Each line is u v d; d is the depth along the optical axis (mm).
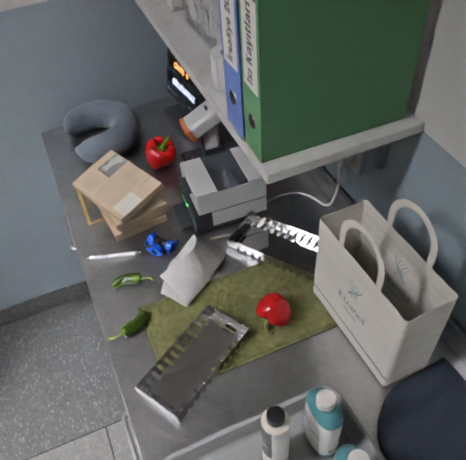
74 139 1629
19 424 1953
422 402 1001
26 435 1924
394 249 1012
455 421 973
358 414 1002
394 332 902
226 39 857
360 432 937
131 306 1201
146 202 1300
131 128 1532
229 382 1062
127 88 1713
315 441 919
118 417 1947
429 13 849
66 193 1468
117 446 1876
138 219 1315
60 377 2070
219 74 1029
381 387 1035
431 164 976
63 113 1685
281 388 1047
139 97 1753
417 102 954
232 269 1253
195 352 1106
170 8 1311
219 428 1001
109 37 1574
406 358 975
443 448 943
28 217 1912
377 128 949
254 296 1192
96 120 1607
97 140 1489
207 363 1087
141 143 1595
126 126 1524
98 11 1509
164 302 1197
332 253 1022
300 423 996
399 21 805
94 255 1297
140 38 1614
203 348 1111
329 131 913
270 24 725
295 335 1119
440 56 859
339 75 834
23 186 1814
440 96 892
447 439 953
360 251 1148
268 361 1088
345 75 839
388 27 805
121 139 1506
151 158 1455
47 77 1583
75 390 2029
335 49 796
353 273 968
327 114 883
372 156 1160
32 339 2194
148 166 1522
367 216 1063
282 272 1232
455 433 959
